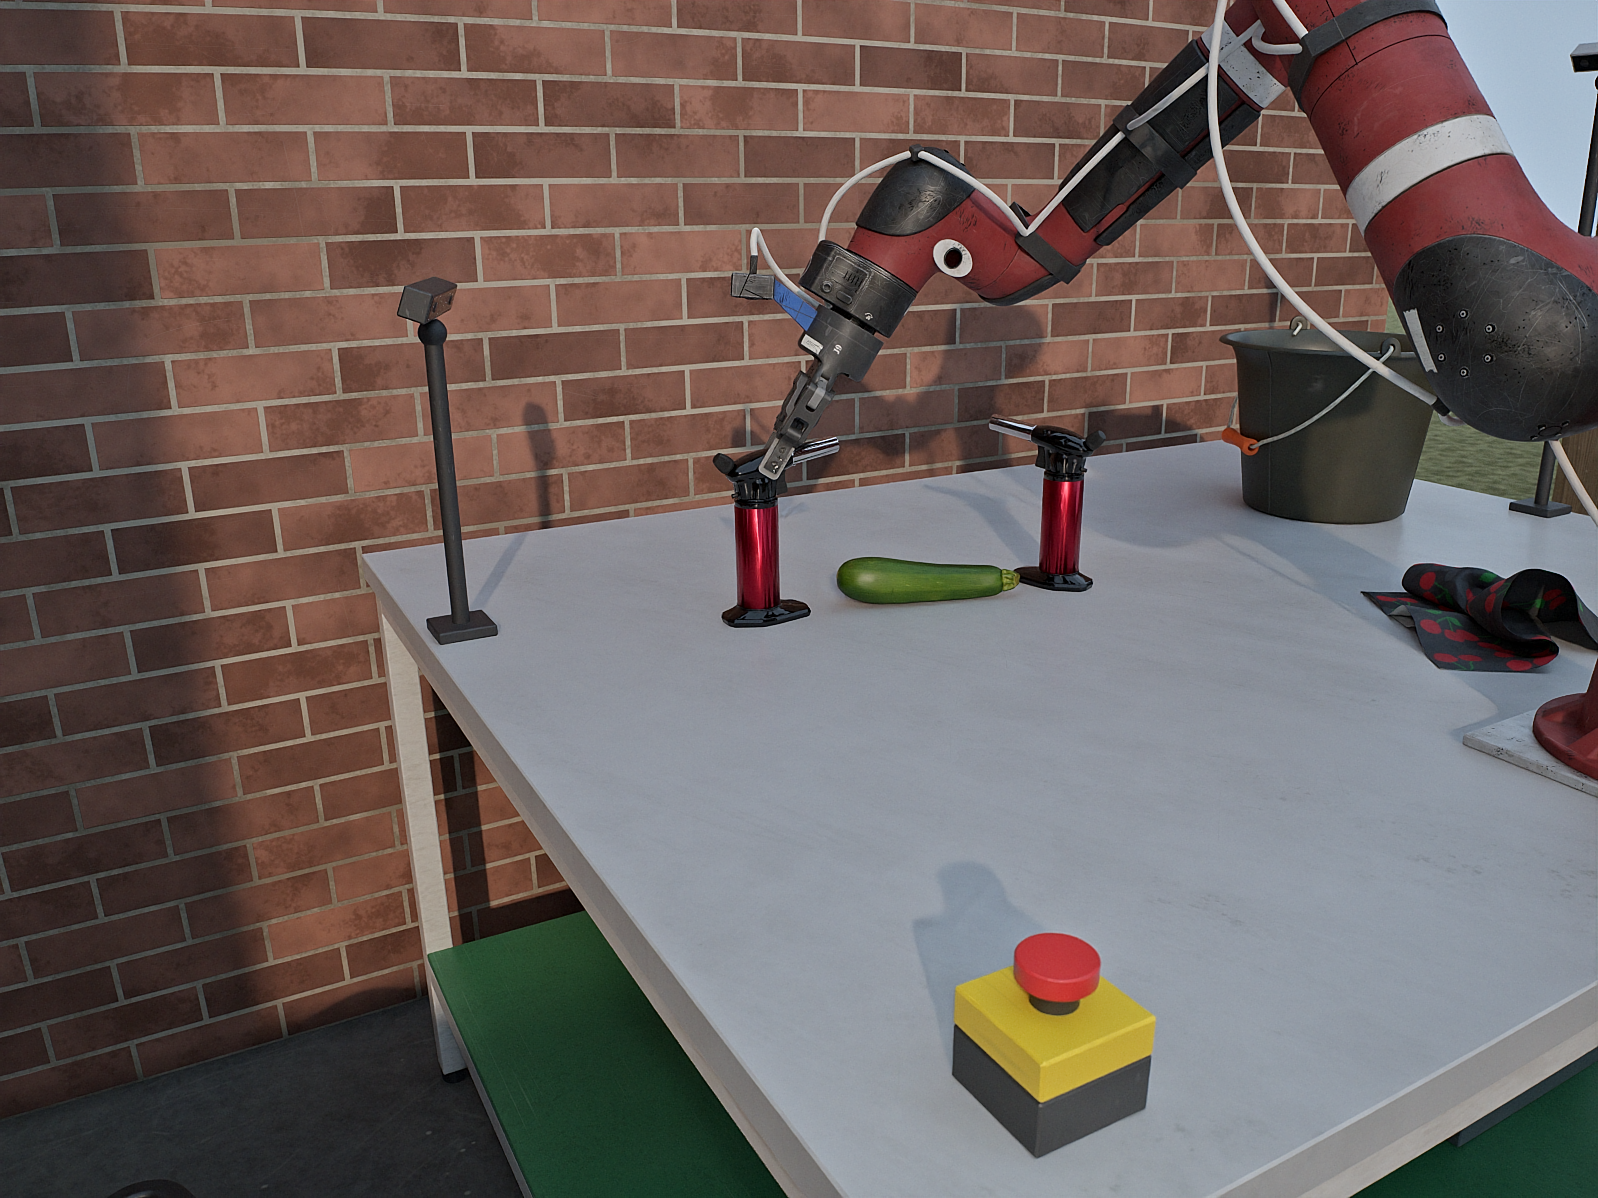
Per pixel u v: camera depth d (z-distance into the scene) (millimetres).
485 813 1931
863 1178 535
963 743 975
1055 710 1037
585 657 1174
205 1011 1787
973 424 2207
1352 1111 567
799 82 1863
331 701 1760
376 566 1488
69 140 1416
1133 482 1890
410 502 1741
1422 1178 1258
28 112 1388
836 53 1880
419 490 1743
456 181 1653
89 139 1426
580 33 1681
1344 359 1528
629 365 1851
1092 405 2338
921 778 916
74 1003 1687
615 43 1709
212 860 1734
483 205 1680
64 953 1662
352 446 1680
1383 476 1597
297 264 1582
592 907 855
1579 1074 1403
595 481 1874
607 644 1209
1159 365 2398
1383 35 795
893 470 2146
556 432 1822
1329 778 905
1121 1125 563
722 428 1958
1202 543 1544
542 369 1785
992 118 2053
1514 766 917
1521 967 672
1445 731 982
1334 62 816
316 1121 1688
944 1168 540
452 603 1231
